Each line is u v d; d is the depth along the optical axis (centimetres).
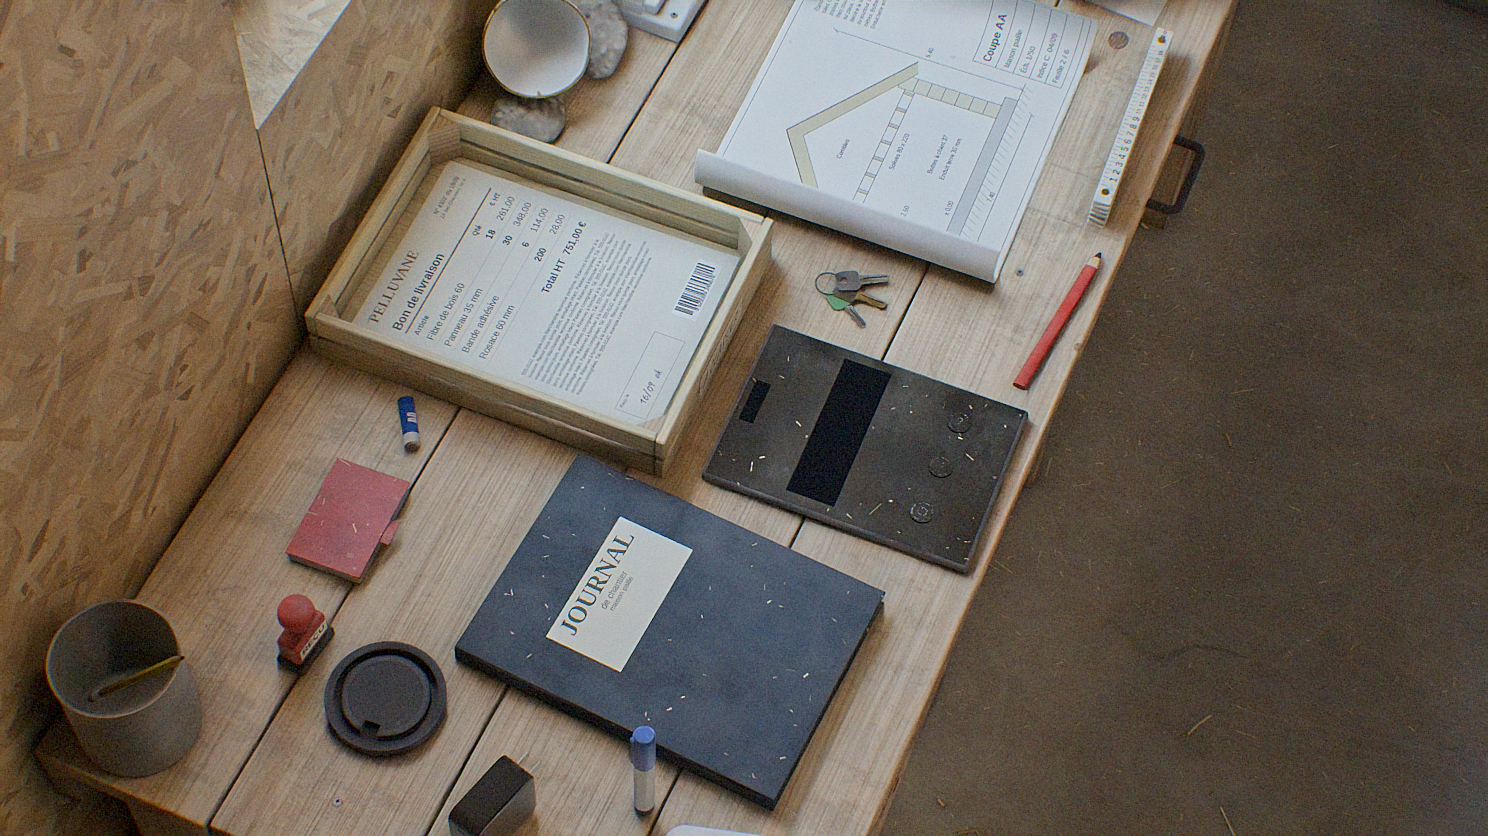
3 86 150.5
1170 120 229.4
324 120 200.2
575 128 226.6
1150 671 280.6
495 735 192.0
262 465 205.1
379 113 211.2
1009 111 229.3
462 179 221.1
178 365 190.7
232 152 185.6
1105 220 221.2
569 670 193.0
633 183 216.1
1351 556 290.0
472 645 194.0
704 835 186.8
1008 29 233.3
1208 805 271.5
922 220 221.7
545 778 190.1
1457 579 288.7
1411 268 314.3
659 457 202.7
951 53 233.1
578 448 207.0
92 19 157.9
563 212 219.4
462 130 219.8
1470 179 322.8
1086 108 229.9
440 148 221.0
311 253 208.2
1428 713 278.8
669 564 198.6
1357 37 336.3
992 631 282.9
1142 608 285.2
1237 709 278.3
